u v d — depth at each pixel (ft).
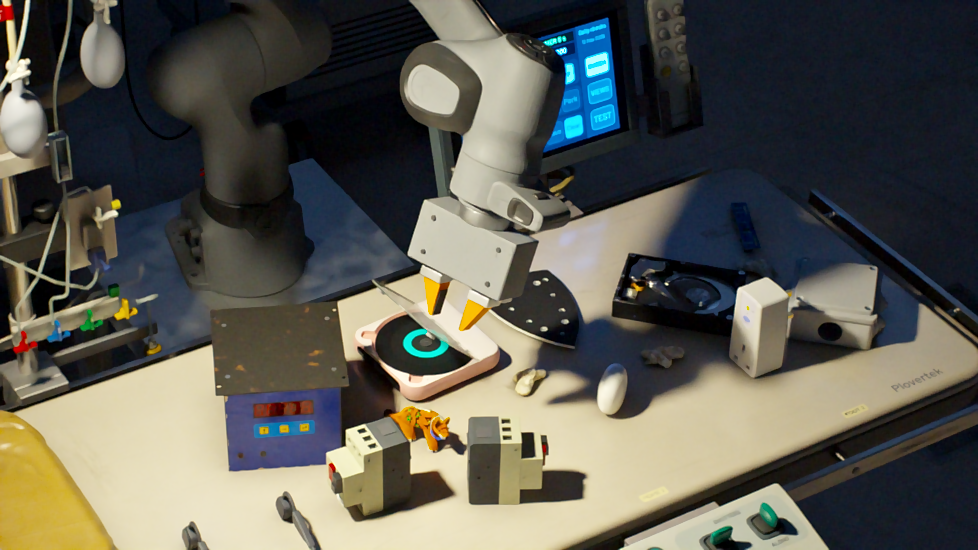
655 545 7.576
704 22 15.689
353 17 13.555
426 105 7.625
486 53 7.552
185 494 7.785
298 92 13.643
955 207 13.888
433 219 7.761
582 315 8.658
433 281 7.854
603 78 9.233
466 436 7.752
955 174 14.188
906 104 14.858
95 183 12.938
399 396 8.240
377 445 7.579
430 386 8.181
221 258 9.503
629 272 8.843
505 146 7.534
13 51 7.321
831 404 8.249
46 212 7.964
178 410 8.152
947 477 11.843
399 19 13.758
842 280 8.570
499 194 7.560
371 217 13.683
